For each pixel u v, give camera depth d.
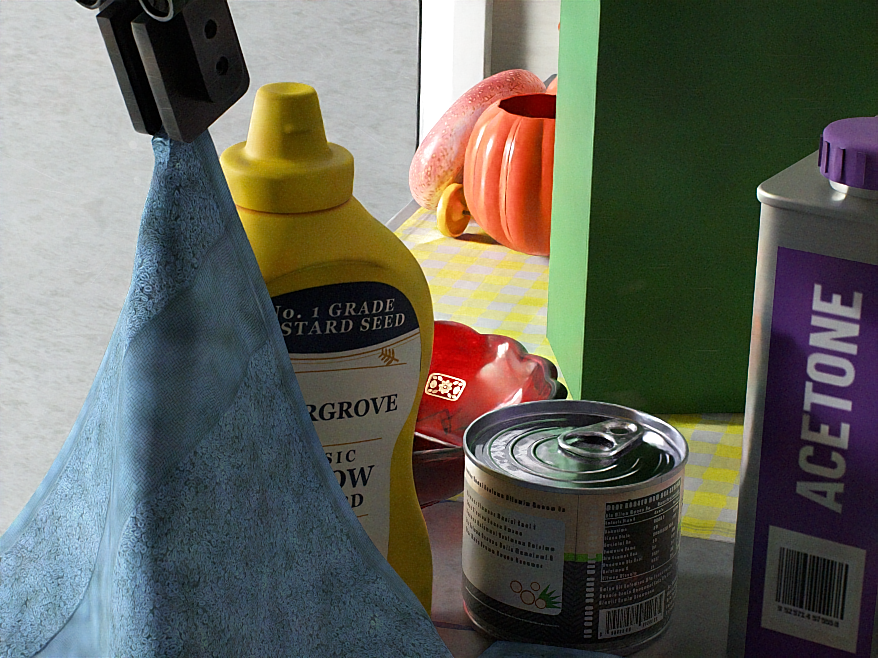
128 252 1.837
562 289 0.947
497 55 1.679
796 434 0.642
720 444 0.886
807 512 0.648
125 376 0.602
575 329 0.914
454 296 1.047
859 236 0.614
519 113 1.115
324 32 1.718
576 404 0.761
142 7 0.592
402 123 1.724
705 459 0.871
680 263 0.889
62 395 1.904
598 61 0.855
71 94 1.803
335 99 1.734
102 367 0.653
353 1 1.702
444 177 1.127
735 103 0.867
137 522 0.590
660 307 0.895
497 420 0.752
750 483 0.657
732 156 0.875
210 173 0.619
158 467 0.592
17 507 1.958
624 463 0.721
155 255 0.605
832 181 0.630
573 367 0.921
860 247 0.615
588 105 0.875
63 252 1.856
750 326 0.902
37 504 0.674
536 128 1.055
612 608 0.709
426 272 1.080
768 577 0.662
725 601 0.758
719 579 0.774
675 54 0.857
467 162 1.082
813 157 0.662
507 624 0.717
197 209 0.612
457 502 0.830
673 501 0.713
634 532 0.703
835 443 0.637
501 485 0.703
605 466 0.718
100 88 1.793
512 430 0.745
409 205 1.188
